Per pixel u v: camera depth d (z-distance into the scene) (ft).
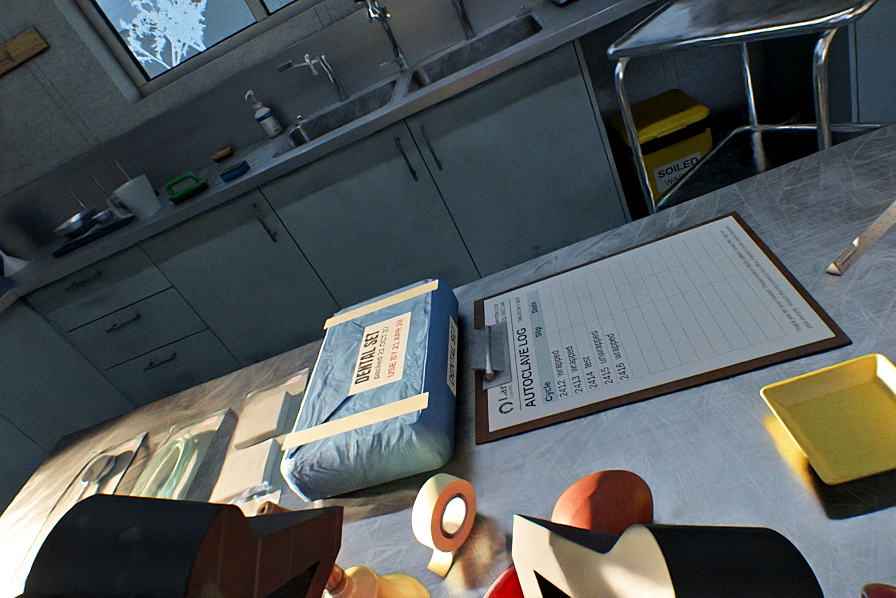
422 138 6.179
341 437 1.676
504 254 6.989
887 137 2.000
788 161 4.660
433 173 6.403
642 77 7.613
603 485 1.189
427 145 6.222
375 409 1.700
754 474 1.261
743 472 1.275
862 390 1.290
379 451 1.602
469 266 7.089
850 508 1.126
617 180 6.439
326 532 0.408
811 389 1.325
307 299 7.383
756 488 1.235
